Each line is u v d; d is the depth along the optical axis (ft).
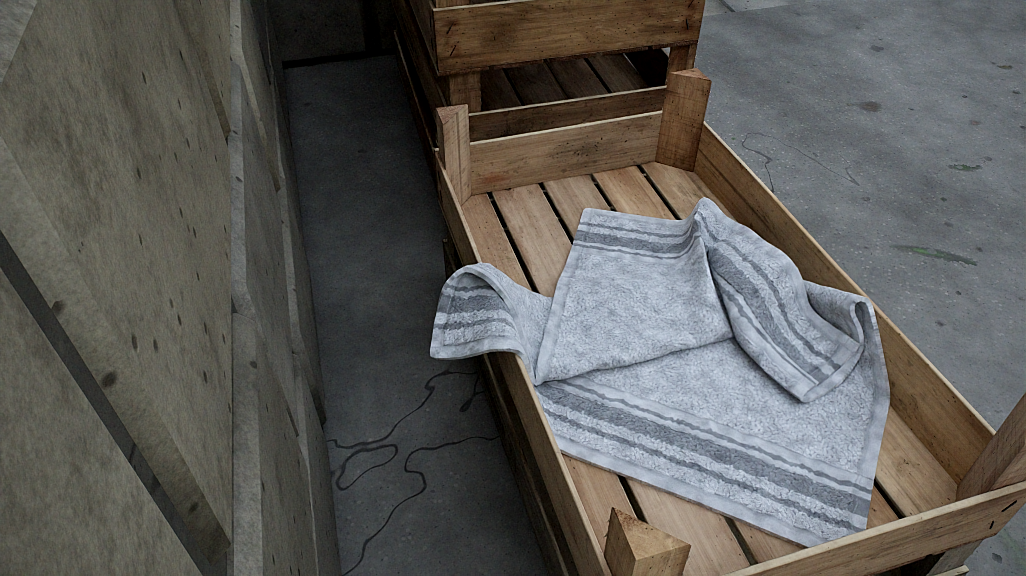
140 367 0.710
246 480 1.079
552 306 2.180
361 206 3.290
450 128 2.356
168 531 0.694
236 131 1.771
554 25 2.512
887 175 3.464
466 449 2.369
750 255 2.209
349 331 2.741
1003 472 1.525
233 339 1.261
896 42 4.453
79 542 0.509
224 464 0.967
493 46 2.506
